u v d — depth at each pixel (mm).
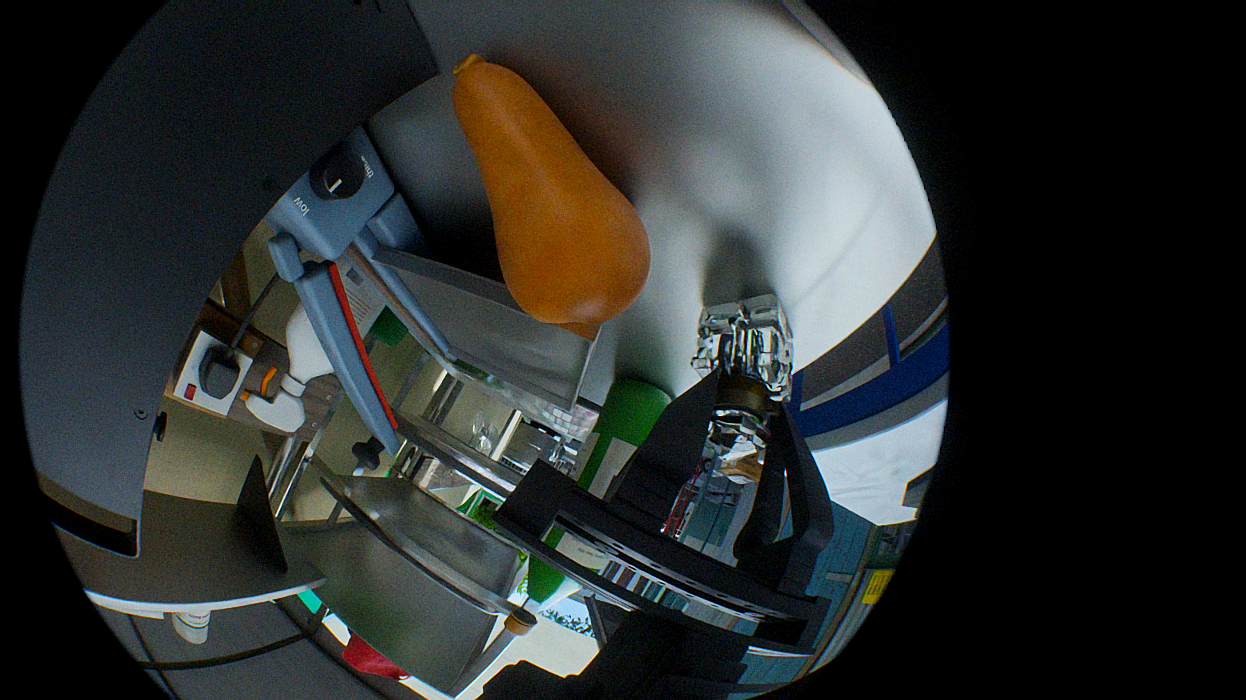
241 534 288
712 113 55
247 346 299
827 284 63
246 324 250
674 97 59
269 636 619
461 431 1697
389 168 177
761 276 93
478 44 74
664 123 71
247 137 50
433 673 310
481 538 673
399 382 908
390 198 184
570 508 75
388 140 150
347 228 161
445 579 388
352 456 833
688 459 68
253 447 455
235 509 329
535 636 1597
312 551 515
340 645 776
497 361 331
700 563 53
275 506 477
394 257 203
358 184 135
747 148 56
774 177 55
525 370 303
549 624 1869
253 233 365
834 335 73
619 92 70
